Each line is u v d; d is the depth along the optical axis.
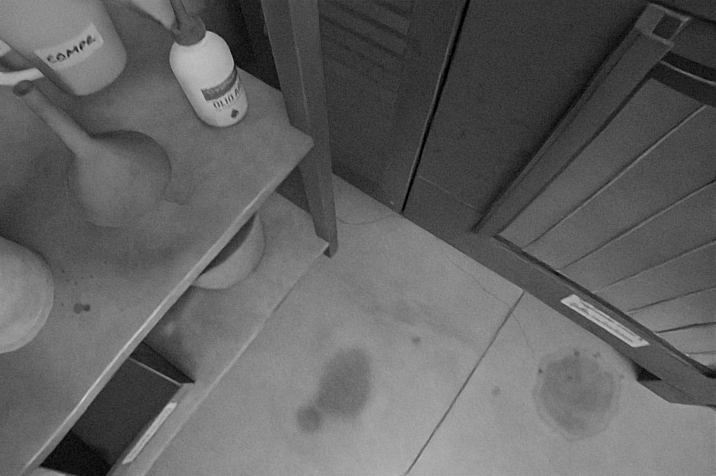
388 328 0.896
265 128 0.470
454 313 0.905
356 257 0.944
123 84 0.491
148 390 0.736
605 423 0.833
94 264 0.423
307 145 0.470
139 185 0.418
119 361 0.403
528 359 0.876
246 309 0.789
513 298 0.915
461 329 0.895
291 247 0.826
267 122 0.473
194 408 0.737
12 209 0.442
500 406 0.847
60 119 0.333
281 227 0.839
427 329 0.895
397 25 0.430
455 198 0.665
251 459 0.819
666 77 0.286
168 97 0.484
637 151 0.361
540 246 0.601
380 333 0.893
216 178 0.452
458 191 0.642
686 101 0.293
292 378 0.866
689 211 0.375
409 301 0.913
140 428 0.716
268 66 0.667
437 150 0.584
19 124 0.476
